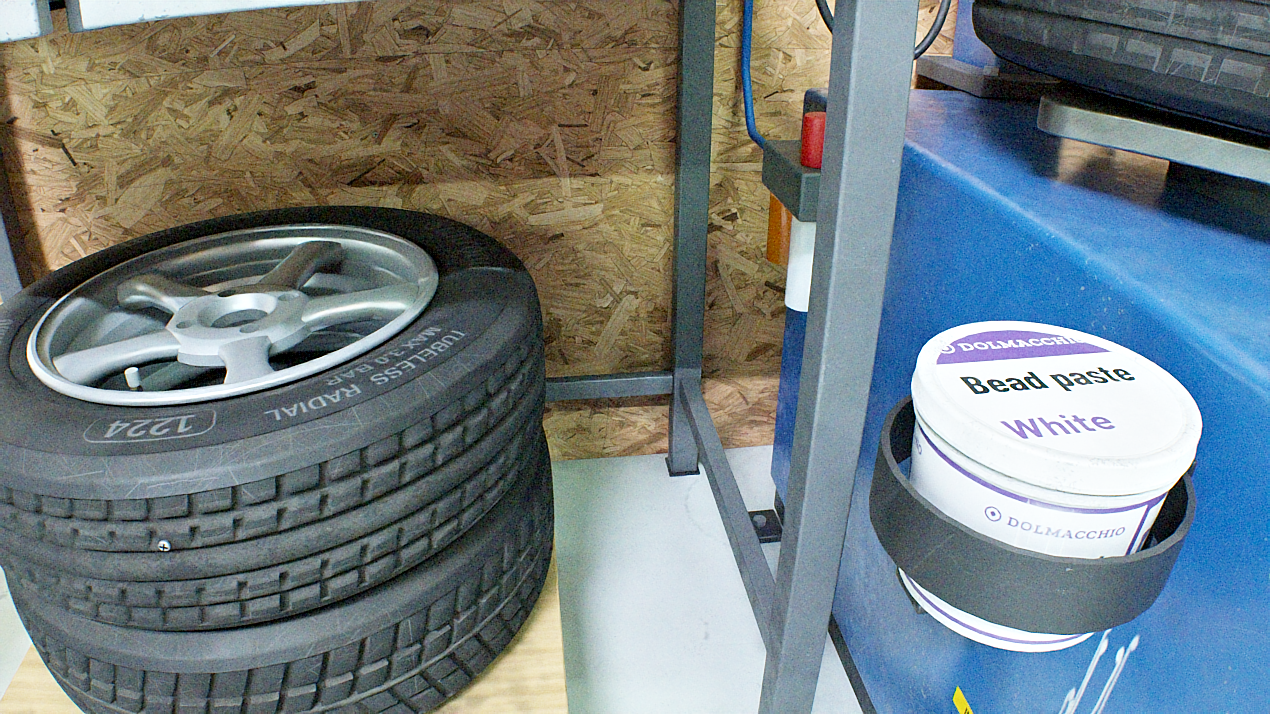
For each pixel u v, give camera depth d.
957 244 0.597
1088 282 0.445
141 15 0.395
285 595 0.556
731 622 0.981
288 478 0.518
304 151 1.015
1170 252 0.450
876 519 0.380
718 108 1.069
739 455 1.303
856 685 0.869
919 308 0.668
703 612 0.997
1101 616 0.313
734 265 1.176
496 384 0.645
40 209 0.985
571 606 1.004
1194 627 0.360
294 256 0.839
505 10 0.975
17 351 0.625
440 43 0.982
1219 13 0.373
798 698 0.713
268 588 0.540
